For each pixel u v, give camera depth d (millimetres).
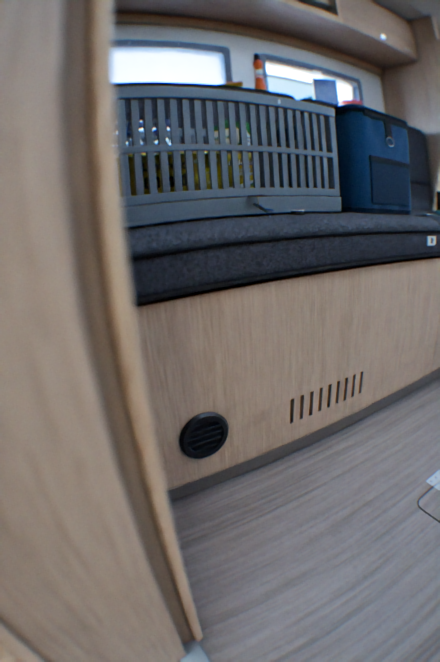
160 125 497
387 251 668
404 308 768
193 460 619
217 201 581
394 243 673
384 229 645
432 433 722
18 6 93
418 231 697
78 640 204
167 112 895
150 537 267
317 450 729
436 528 482
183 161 554
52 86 125
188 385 567
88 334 198
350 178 711
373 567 444
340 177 731
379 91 1513
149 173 517
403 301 758
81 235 179
